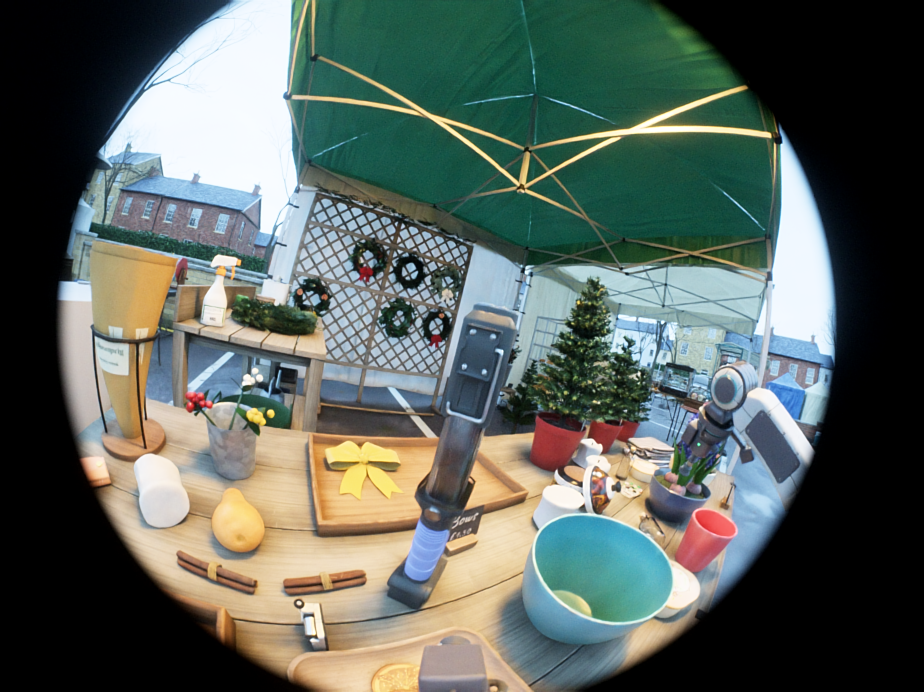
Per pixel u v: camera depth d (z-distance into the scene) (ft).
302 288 7.081
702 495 1.115
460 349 0.604
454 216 9.734
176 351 1.703
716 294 9.207
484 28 2.573
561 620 0.390
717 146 2.385
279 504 0.950
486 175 7.634
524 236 10.807
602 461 1.813
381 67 3.389
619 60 2.174
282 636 0.317
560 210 8.128
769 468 0.406
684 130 1.904
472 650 0.216
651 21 1.052
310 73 2.969
